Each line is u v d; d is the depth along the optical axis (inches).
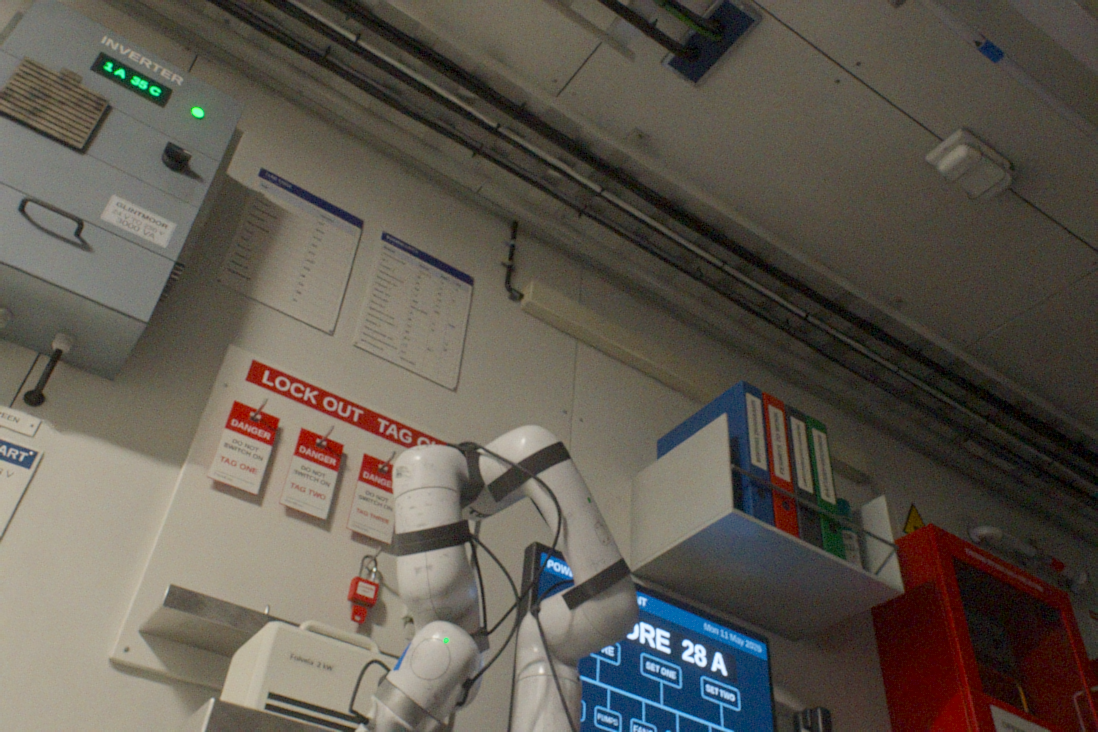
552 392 80.98
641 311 93.97
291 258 72.01
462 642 42.34
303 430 63.95
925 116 78.81
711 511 70.17
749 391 77.43
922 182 83.67
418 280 78.41
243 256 69.60
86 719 49.69
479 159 84.45
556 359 83.37
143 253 57.37
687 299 92.36
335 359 69.77
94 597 52.70
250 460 60.62
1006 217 86.00
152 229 58.60
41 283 53.31
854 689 83.67
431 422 71.86
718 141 81.65
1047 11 68.51
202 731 28.12
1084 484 114.18
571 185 85.98
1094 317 94.32
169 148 61.13
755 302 95.44
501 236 87.60
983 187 80.86
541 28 74.91
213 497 58.67
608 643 45.73
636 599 46.20
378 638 60.11
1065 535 119.82
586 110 80.12
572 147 80.03
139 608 53.16
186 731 29.39
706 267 92.35
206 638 52.80
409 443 69.01
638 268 90.32
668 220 86.55
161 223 59.19
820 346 95.89
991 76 75.93
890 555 77.38
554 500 45.23
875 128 79.91
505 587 68.13
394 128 80.37
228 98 67.71
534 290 83.75
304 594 58.82
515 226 88.55
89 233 56.05
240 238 70.27
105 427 57.72
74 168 57.77
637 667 65.35
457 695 42.22
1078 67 75.08
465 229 85.24
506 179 85.92
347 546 62.08
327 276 73.11
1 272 52.86
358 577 60.26
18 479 53.38
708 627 71.03
